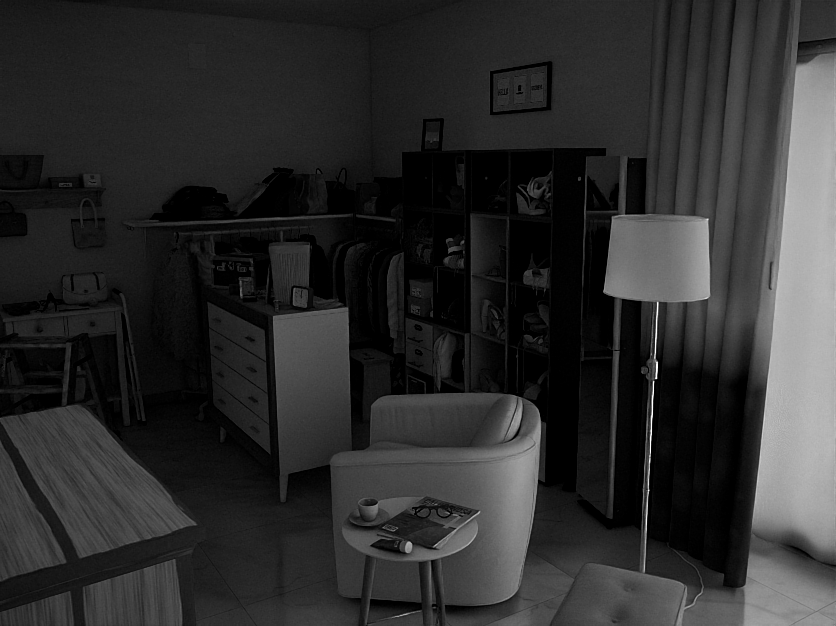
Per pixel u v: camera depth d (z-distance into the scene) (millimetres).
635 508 3595
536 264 4244
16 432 2076
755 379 2924
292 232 5887
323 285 5486
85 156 5042
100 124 5060
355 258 5613
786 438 3330
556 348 3964
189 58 5288
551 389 3990
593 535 3553
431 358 4873
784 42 2796
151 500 1650
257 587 3142
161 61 5199
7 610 1361
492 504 2791
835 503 3190
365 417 5119
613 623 2256
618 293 2571
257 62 5543
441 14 5138
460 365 4708
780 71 2811
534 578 3192
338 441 3976
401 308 5260
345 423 3981
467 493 2774
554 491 4029
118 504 1632
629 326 3454
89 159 5057
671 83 3110
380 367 5116
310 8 5147
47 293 5048
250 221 5285
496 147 4793
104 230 5110
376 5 5066
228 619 2923
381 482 2810
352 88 5964
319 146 5895
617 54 3887
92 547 1450
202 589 3130
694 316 3137
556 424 4048
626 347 3465
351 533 2404
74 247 5092
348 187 6077
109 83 5050
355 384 5349
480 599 2913
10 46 4725
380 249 5451
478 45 4837
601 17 3950
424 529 2399
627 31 3817
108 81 5045
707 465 3186
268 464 3887
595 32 3996
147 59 5150
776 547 3430
